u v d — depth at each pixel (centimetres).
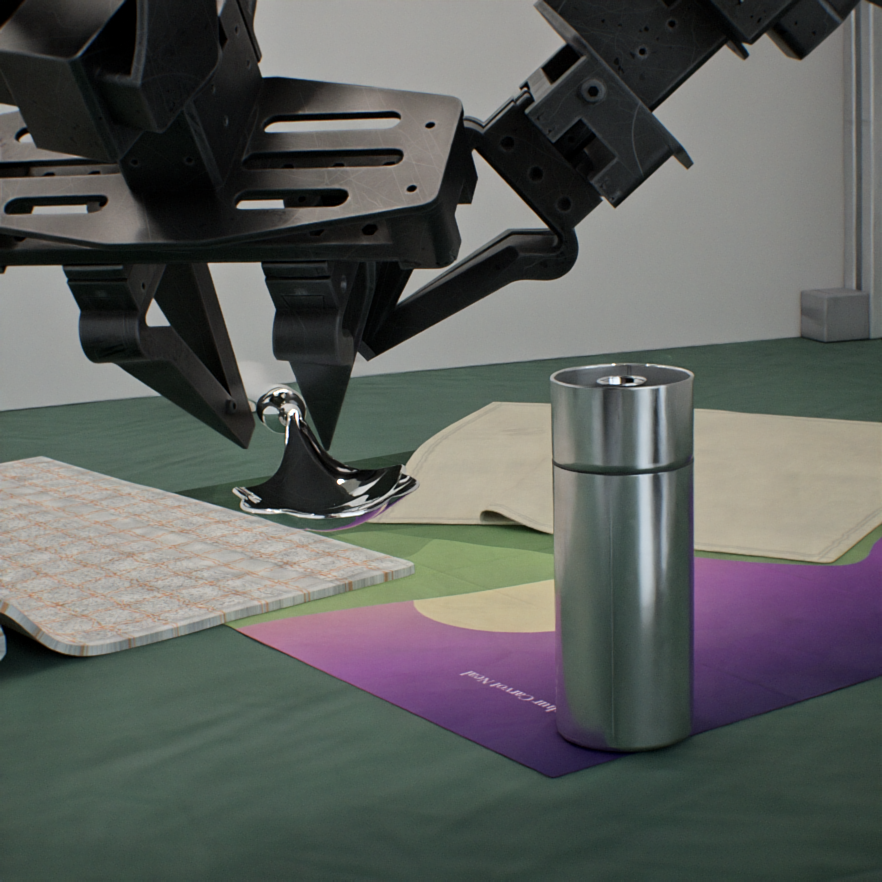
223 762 62.8
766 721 65.0
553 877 53.4
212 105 50.6
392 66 131.1
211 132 50.6
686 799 58.6
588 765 61.5
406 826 57.3
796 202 144.0
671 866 53.8
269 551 87.1
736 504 94.3
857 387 125.0
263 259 52.3
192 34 46.7
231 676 71.5
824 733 63.6
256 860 55.1
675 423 60.5
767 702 66.6
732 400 121.8
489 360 137.5
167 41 45.9
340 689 69.7
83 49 45.3
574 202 55.8
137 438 115.7
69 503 97.4
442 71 132.4
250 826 57.6
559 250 56.3
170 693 69.8
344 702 68.3
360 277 56.6
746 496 95.8
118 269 53.7
